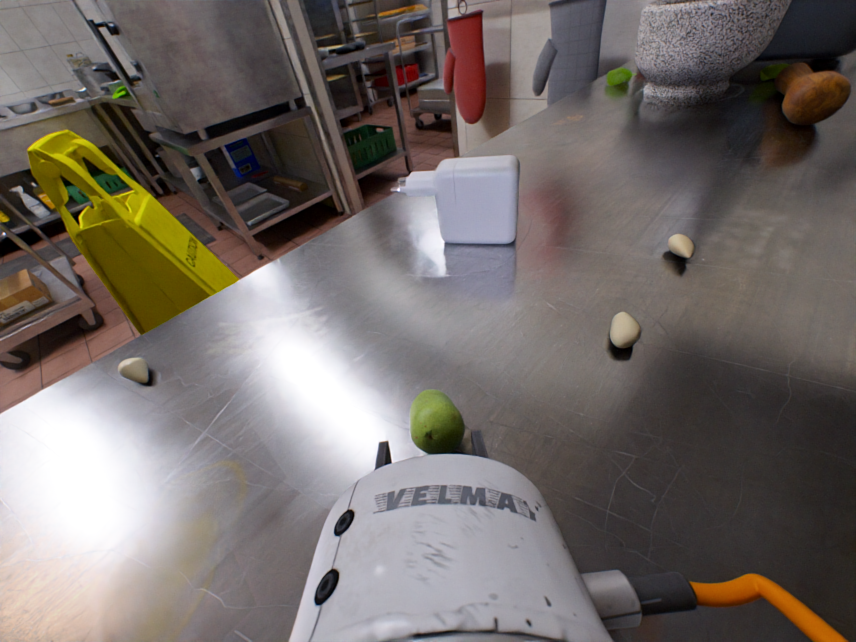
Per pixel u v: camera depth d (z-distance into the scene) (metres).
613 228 0.277
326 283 0.284
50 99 2.805
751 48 0.399
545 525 0.088
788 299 0.197
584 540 0.129
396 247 0.309
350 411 0.188
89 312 1.796
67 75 3.021
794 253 0.224
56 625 0.136
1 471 0.195
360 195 2.379
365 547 0.079
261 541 0.146
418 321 0.232
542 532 0.084
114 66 1.822
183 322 0.274
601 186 0.333
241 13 1.604
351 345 0.225
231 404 0.205
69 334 1.858
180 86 1.553
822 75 0.335
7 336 1.590
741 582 0.083
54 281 1.917
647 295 0.217
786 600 0.074
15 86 2.848
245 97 1.749
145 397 0.220
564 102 0.568
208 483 0.170
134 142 3.506
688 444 0.148
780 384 0.162
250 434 0.187
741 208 0.270
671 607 0.080
